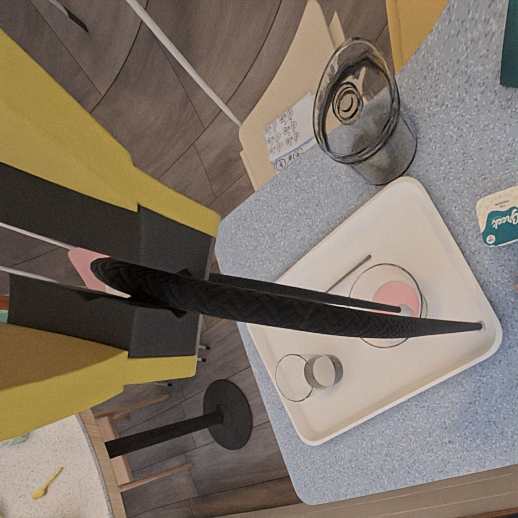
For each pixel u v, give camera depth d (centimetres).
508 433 44.7
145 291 6.0
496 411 45.0
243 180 151.7
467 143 42.3
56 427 92.2
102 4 164.1
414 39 70.1
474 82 41.2
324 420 56.4
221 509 186.6
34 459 95.4
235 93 147.1
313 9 78.5
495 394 44.8
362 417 51.3
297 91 82.6
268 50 137.5
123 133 176.6
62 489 93.5
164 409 197.9
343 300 21.0
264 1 135.4
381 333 7.8
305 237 54.0
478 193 42.6
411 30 70.2
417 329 9.6
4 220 5.6
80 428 89.7
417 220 46.0
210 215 6.2
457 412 47.2
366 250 49.6
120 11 161.6
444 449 48.6
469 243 43.8
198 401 182.5
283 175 54.5
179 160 166.6
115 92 172.5
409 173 45.9
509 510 76.1
